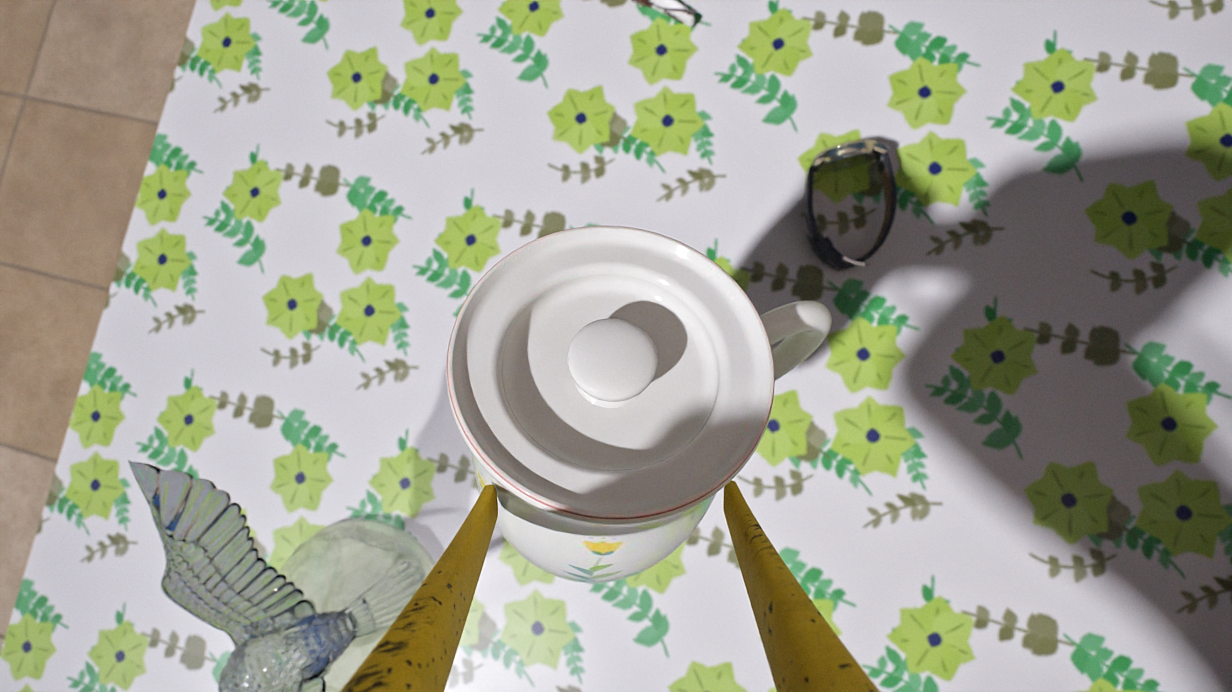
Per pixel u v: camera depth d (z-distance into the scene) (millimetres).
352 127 527
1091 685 411
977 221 448
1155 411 420
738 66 483
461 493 485
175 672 505
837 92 470
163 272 540
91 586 523
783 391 457
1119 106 441
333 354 510
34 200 1571
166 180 548
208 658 502
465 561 155
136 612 515
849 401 449
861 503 442
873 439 445
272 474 509
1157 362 423
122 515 525
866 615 435
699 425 180
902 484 439
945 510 434
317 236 522
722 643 447
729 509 183
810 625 124
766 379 178
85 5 1602
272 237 528
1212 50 435
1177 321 423
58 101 1588
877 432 445
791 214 467
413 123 519
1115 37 445
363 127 525
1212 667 403
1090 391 427
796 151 471
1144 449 419
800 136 471
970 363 440
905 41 467
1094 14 449
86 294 1525
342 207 521
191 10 1554
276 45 544
